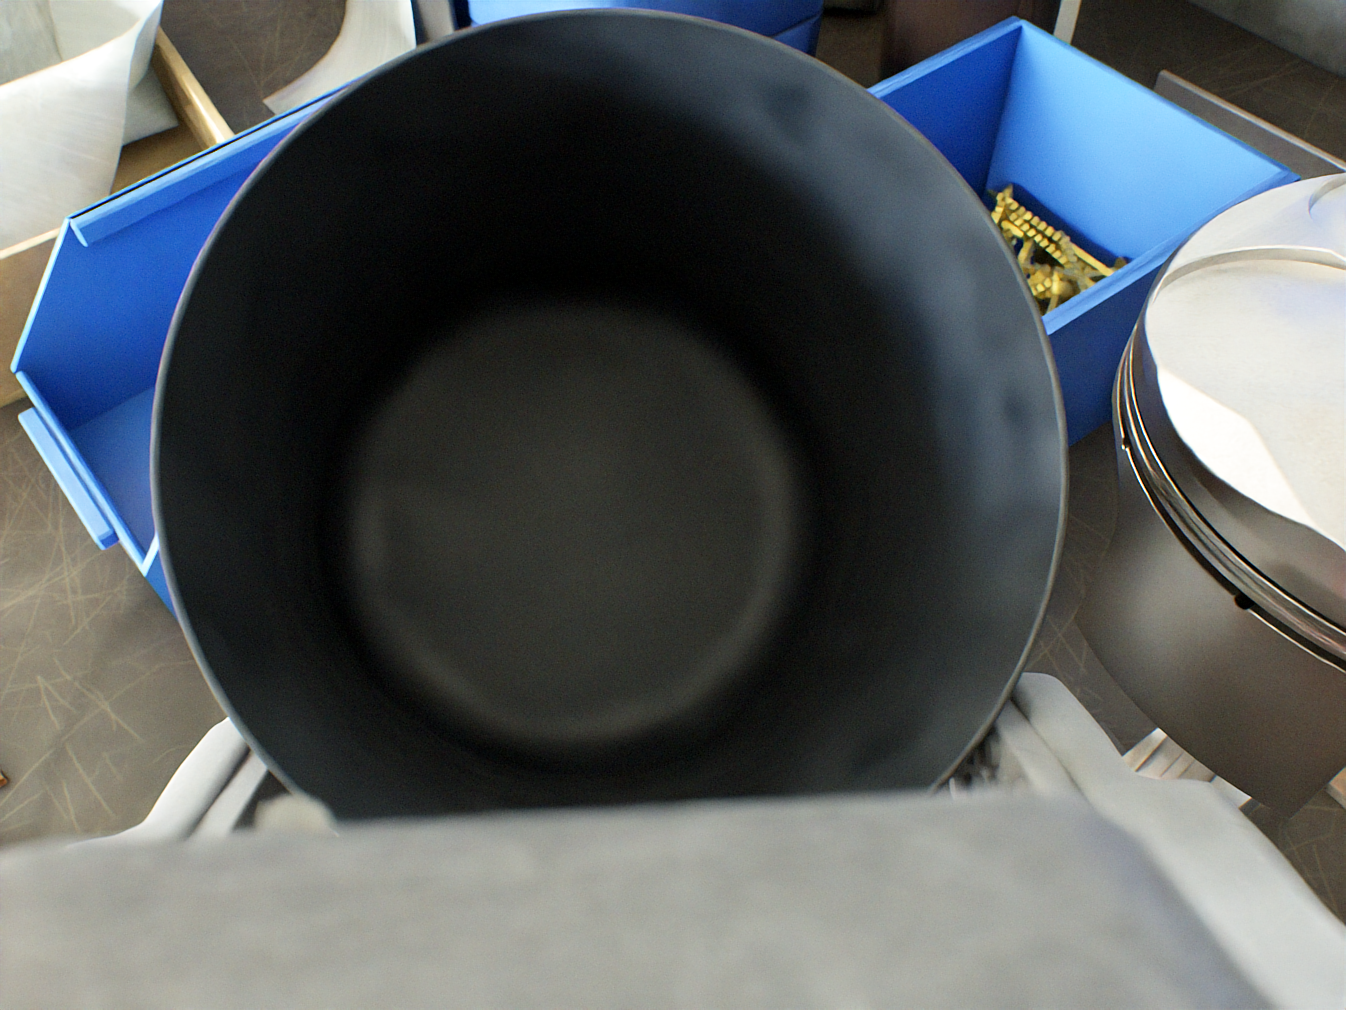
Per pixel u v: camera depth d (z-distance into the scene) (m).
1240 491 0.138
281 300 0.120
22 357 0.363
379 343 0.173
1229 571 0.144
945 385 0.128
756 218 0.142
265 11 0.553
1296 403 0.141
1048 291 0.380
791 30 0.418
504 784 0.151
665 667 0.187
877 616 0.145
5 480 0.385
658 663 0.187
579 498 0.188
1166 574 0.155
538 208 0.152
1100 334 0.318
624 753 0.181
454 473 0.186
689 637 0.188
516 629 0.185
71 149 0.457
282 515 0.142
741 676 0.185
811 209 0.132
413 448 0.186
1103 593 0.172
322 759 0.107
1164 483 0.151
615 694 0.185
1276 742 0.153
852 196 0.124
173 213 0.365
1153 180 0.360
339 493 0.181
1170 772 0.222
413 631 0.183
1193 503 0.146
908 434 0.142
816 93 0.114
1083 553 0.339
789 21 0.414
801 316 0.159
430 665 0.183
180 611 0.100
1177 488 0.148
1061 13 0.394
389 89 0.109
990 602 0.115
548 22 0.109
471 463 0.187
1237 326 0.154
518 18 0.108
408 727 0.159
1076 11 0.404
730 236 0.152
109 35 0.489
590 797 0.149
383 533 0.184
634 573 0.188
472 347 0.188
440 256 0.156
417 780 0.124
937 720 0.112
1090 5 0.508
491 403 0.188
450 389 0.187
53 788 0.316
